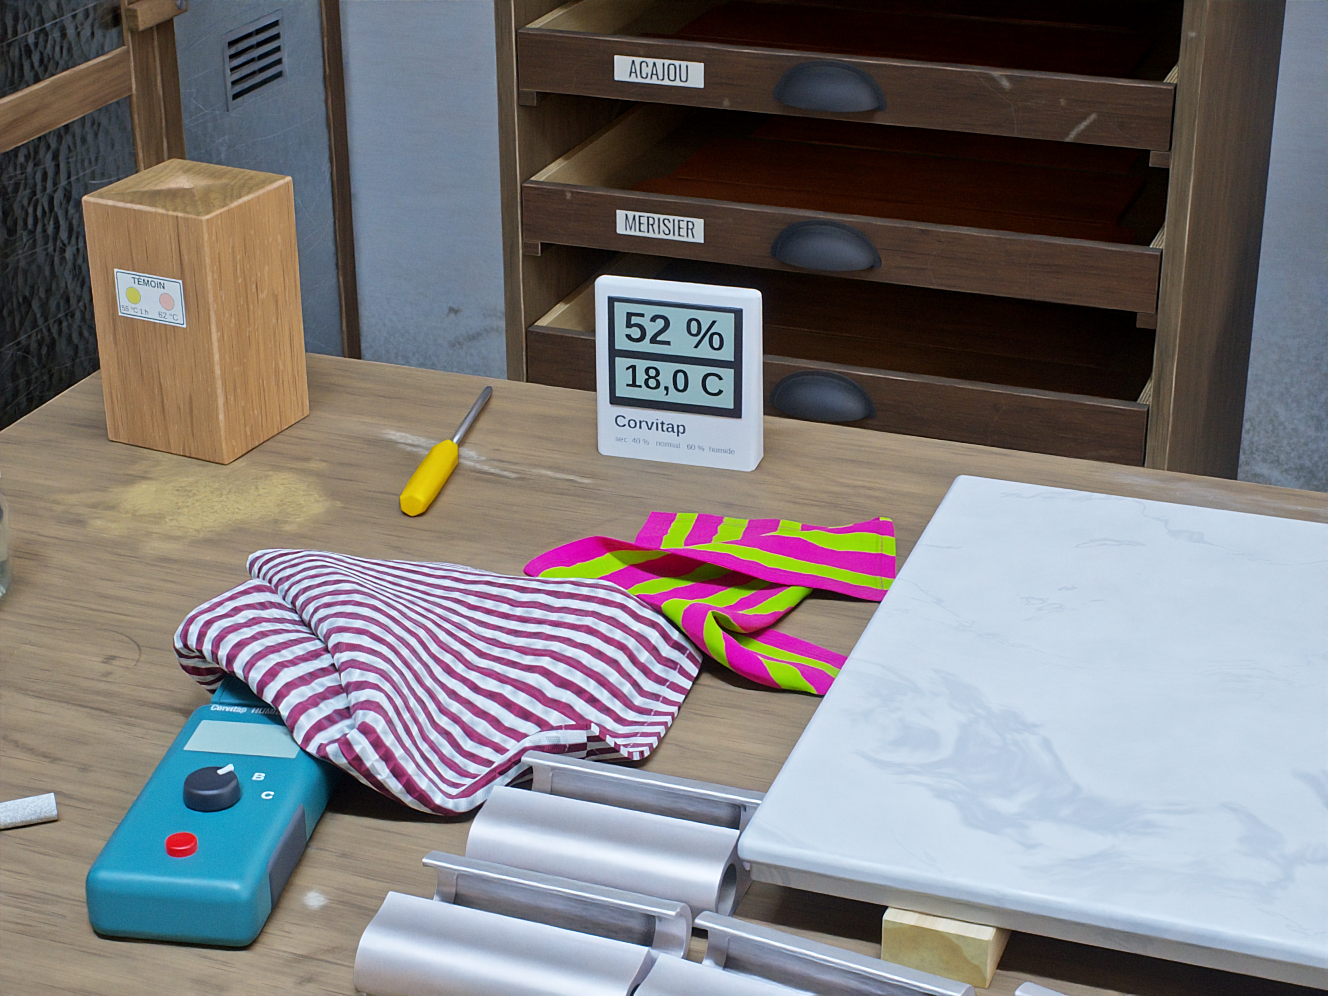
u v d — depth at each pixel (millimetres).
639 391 1285
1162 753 938
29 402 2393
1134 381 2317
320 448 1318
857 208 2318
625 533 1218
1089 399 2150
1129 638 1024
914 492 1262
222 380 1278
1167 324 2087
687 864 893
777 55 2118
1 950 894
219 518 1237
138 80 2485
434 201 2965
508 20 2194
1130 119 2030
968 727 957
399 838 962
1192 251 2093
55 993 870
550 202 2254
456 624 1050
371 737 952
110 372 1308
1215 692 981
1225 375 2470
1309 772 924
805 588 1145
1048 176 2415
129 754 1023
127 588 1165
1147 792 912
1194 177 2038
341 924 908
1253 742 945
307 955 890
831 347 2385
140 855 897
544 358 2323
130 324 1288
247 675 985
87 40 2398
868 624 1040
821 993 852
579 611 1067
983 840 882
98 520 1235
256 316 1296
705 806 951
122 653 1105
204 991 871
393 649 999
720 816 950
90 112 2415
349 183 2958
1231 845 878
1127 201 2342
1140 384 2310
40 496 1263
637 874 895
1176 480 1274
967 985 823
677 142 2549
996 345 2394
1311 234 2599
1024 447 2183
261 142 2749
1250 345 2659
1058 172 2427
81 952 893
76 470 1293
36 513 1243
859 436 1330
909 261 2151
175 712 1055
